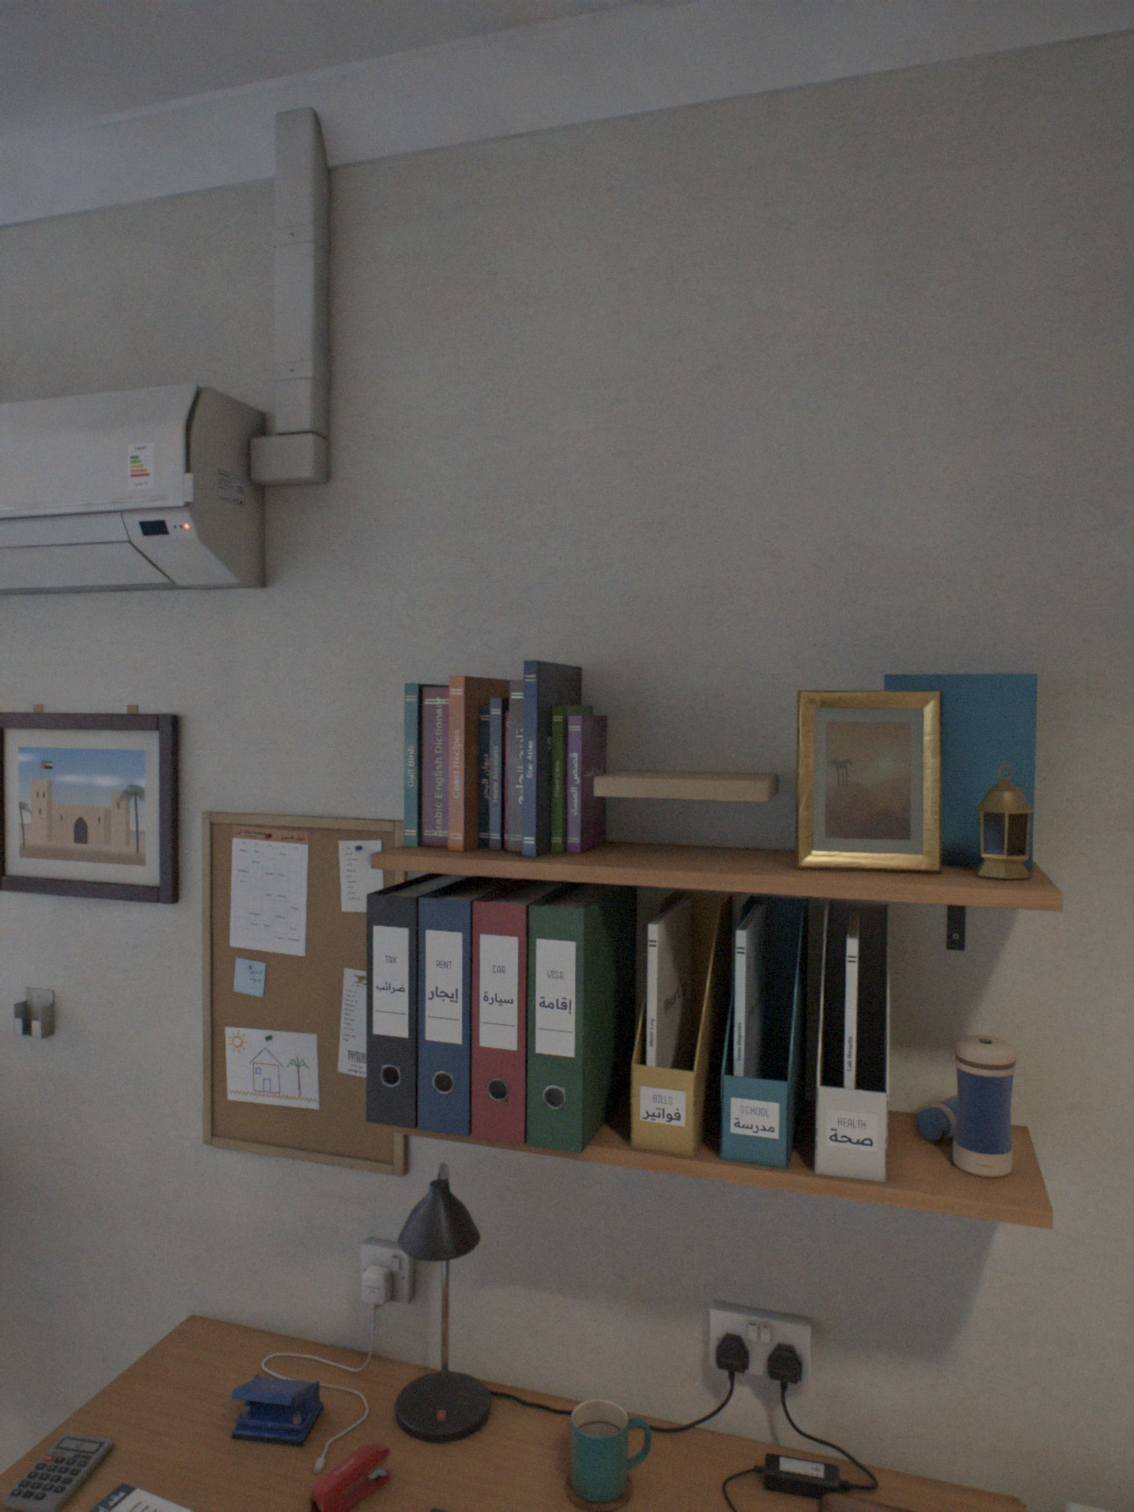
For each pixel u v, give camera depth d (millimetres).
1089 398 1408
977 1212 1236
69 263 1926
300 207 1709
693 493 1579
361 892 1763
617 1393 1663
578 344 1628
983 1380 1490
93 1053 1966
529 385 1655
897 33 1445
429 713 1537
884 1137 1280
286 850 1807
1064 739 1431
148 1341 1948
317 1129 1806
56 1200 2005
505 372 1667
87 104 1754
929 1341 1511
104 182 1868
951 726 1400
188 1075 1900
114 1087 1953
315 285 1714
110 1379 1979
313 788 1800
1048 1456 1466
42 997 1995
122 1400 1651
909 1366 1521
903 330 1479
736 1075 1357
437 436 1707
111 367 1904
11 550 1761
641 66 1550
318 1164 1821
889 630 1498
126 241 1885
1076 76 1400
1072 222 1407
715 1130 1438
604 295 1612
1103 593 1410
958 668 1471
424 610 1724
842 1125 1294
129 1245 1954
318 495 1779
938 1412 1511
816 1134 1304
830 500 1518
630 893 1581
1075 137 1403
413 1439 1570
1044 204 1417
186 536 1643
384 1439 1569
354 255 1743
